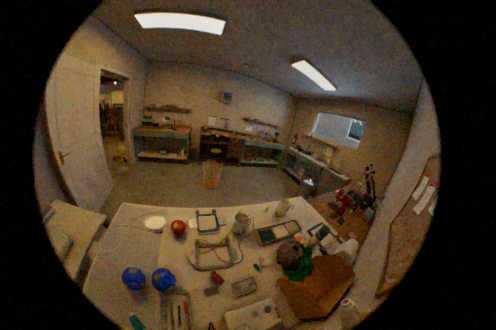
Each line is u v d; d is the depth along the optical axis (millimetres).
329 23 432
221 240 485
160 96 2390
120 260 211
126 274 151
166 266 289
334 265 272
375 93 945
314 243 438
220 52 1676
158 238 390
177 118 2795
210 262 366
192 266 328
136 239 333
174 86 2407
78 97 424
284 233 562
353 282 152
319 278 286
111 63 790
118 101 3932
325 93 2185
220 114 3120
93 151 841
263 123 3630
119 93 3777
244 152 3868
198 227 518
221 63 2210
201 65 2372
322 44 768
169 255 339
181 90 2514
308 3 329
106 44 507
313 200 967
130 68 1304
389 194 590
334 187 1912
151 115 2507
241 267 367
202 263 353
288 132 4086
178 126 2883
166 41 1184
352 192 912
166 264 297
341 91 1657
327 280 262
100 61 571
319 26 532
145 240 351
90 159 781
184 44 1363
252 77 2863
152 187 1750
